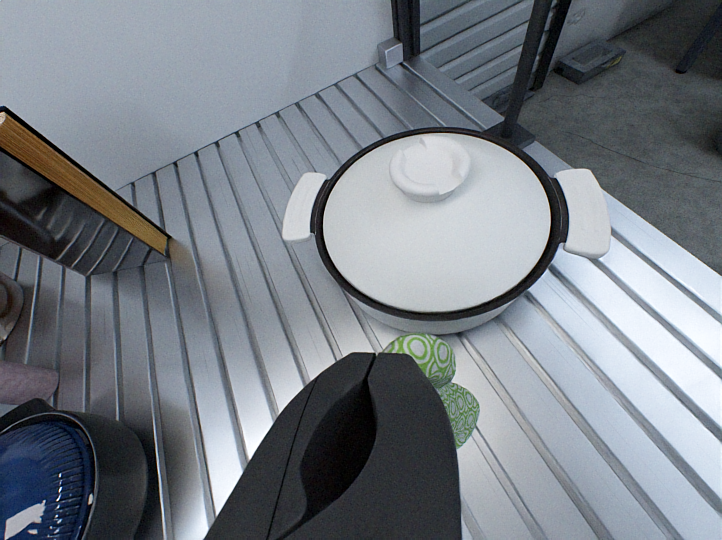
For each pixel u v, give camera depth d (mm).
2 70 424
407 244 280
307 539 73
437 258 273
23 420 307
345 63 623
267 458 94
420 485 80
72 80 463
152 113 540
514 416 315
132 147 566
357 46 609
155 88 515
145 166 601
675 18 1635
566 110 1468
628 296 338
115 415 384
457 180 268
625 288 348
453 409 252
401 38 602
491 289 271
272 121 622
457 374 333
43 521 239
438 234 275
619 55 1506
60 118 490
